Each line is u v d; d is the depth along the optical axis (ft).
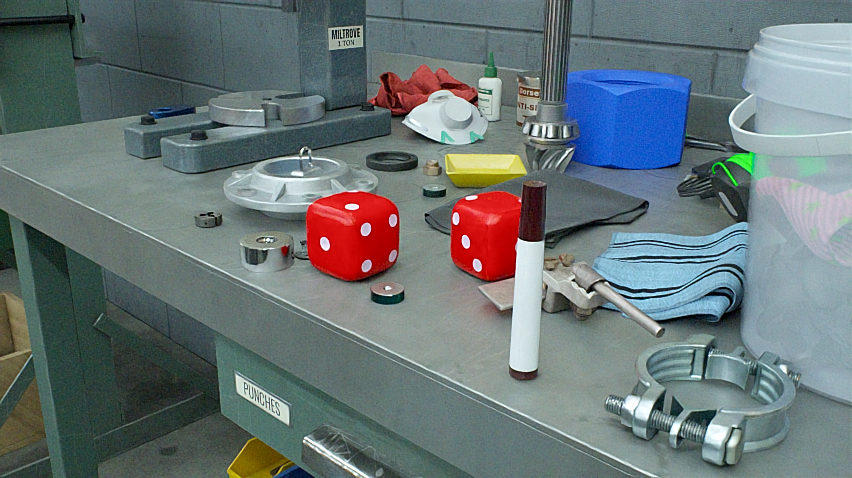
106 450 6.269
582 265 1.833
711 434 1.318
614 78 3.436
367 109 3.615
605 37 4.017
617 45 3.982
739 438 1.309
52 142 3.473
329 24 3.478
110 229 2.558
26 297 3.669
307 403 2.083
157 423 6.548
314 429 2.090
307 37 3.582
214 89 6.576
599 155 3.161
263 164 2.619
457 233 2.091
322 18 3.483
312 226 2.057
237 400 2.341
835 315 1.546
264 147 3.202
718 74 3.667
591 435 1.426
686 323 1.859
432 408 1.669
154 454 6.378
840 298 1.536
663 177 3.054
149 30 7.070
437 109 3.557
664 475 1.319
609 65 4.038
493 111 3.988
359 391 1.833
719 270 1.857
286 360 2.018
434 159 3.273
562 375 1.625
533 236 1.501
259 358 2.198
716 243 2.179
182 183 2.900
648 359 1.538
